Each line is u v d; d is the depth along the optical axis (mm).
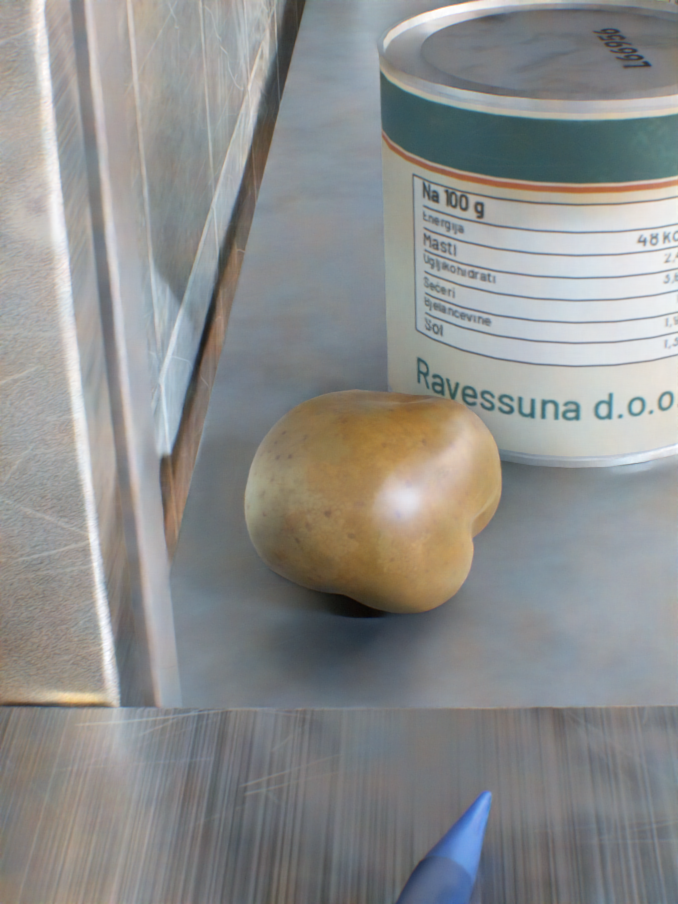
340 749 372
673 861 336
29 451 360
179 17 789
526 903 328
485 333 692
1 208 335
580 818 349
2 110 326
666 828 345
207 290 882
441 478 590
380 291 867
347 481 581
